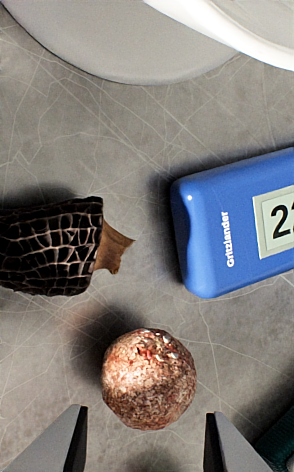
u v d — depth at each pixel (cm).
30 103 19.9
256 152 24.1
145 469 24.3
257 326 25.6
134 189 22.0
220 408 25.4
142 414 20.4
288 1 16.8
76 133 20.7
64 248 18.6
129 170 21.8
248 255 22.5
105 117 21.1
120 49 20.4
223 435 15.9
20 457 14.1
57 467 13.8
